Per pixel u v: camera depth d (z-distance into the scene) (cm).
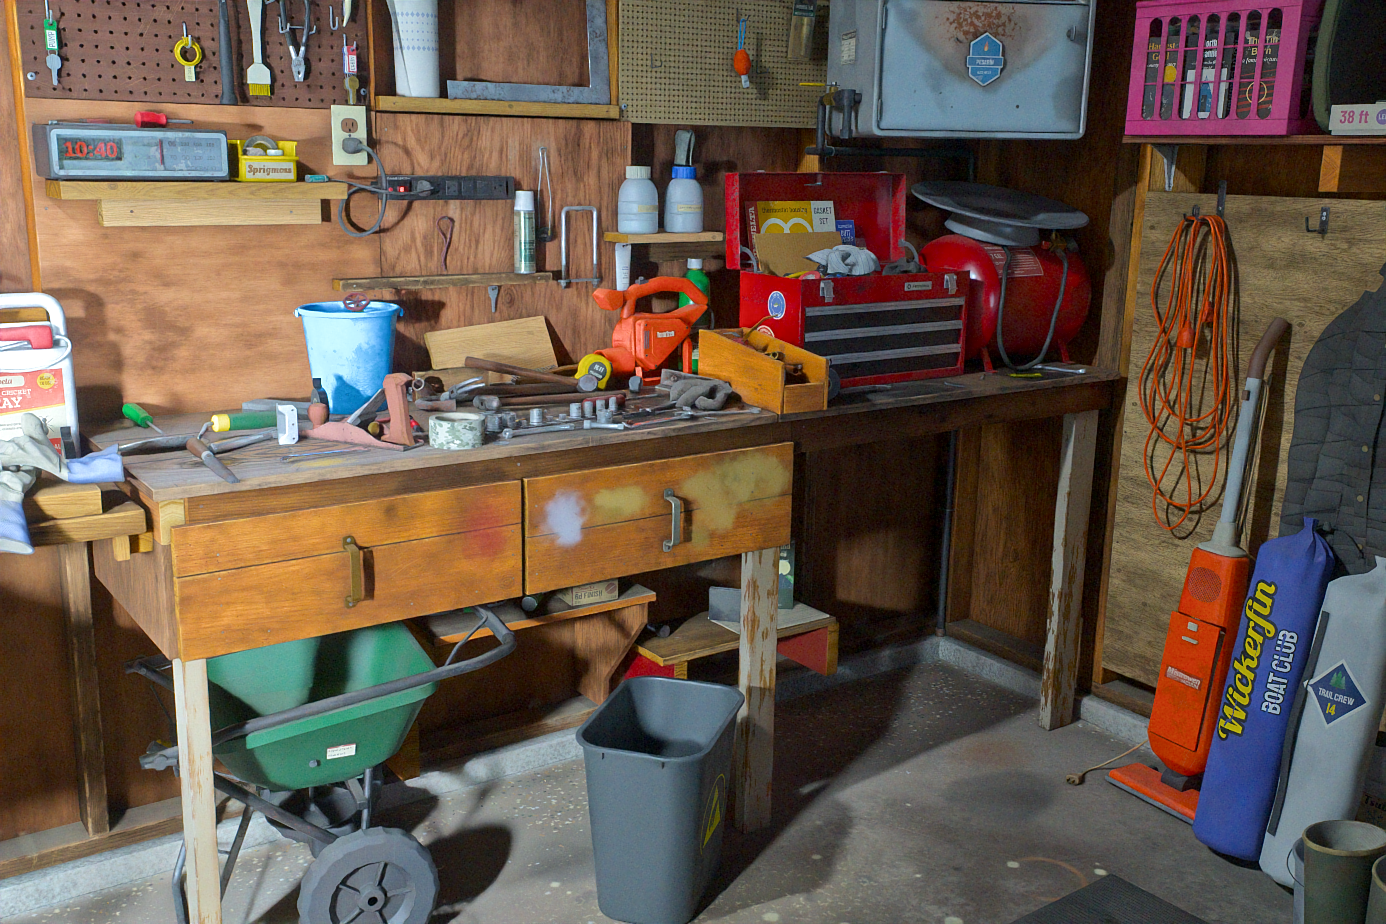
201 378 264.8
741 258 314.8
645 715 284.7
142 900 267.6
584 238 307.9
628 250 313.4
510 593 247.0
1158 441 332.2
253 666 271.2
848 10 315.3
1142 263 330.1
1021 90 305.3
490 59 296.8
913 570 407.2
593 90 305.2
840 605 392.3
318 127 268.4
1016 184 373.0
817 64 337.3
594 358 292.3
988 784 322.3
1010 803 313.2
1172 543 332.4
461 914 264.2
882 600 402.0
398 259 283.3
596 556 256.4
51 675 269.3
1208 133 276.2
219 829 283.0
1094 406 336.7
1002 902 272.2
